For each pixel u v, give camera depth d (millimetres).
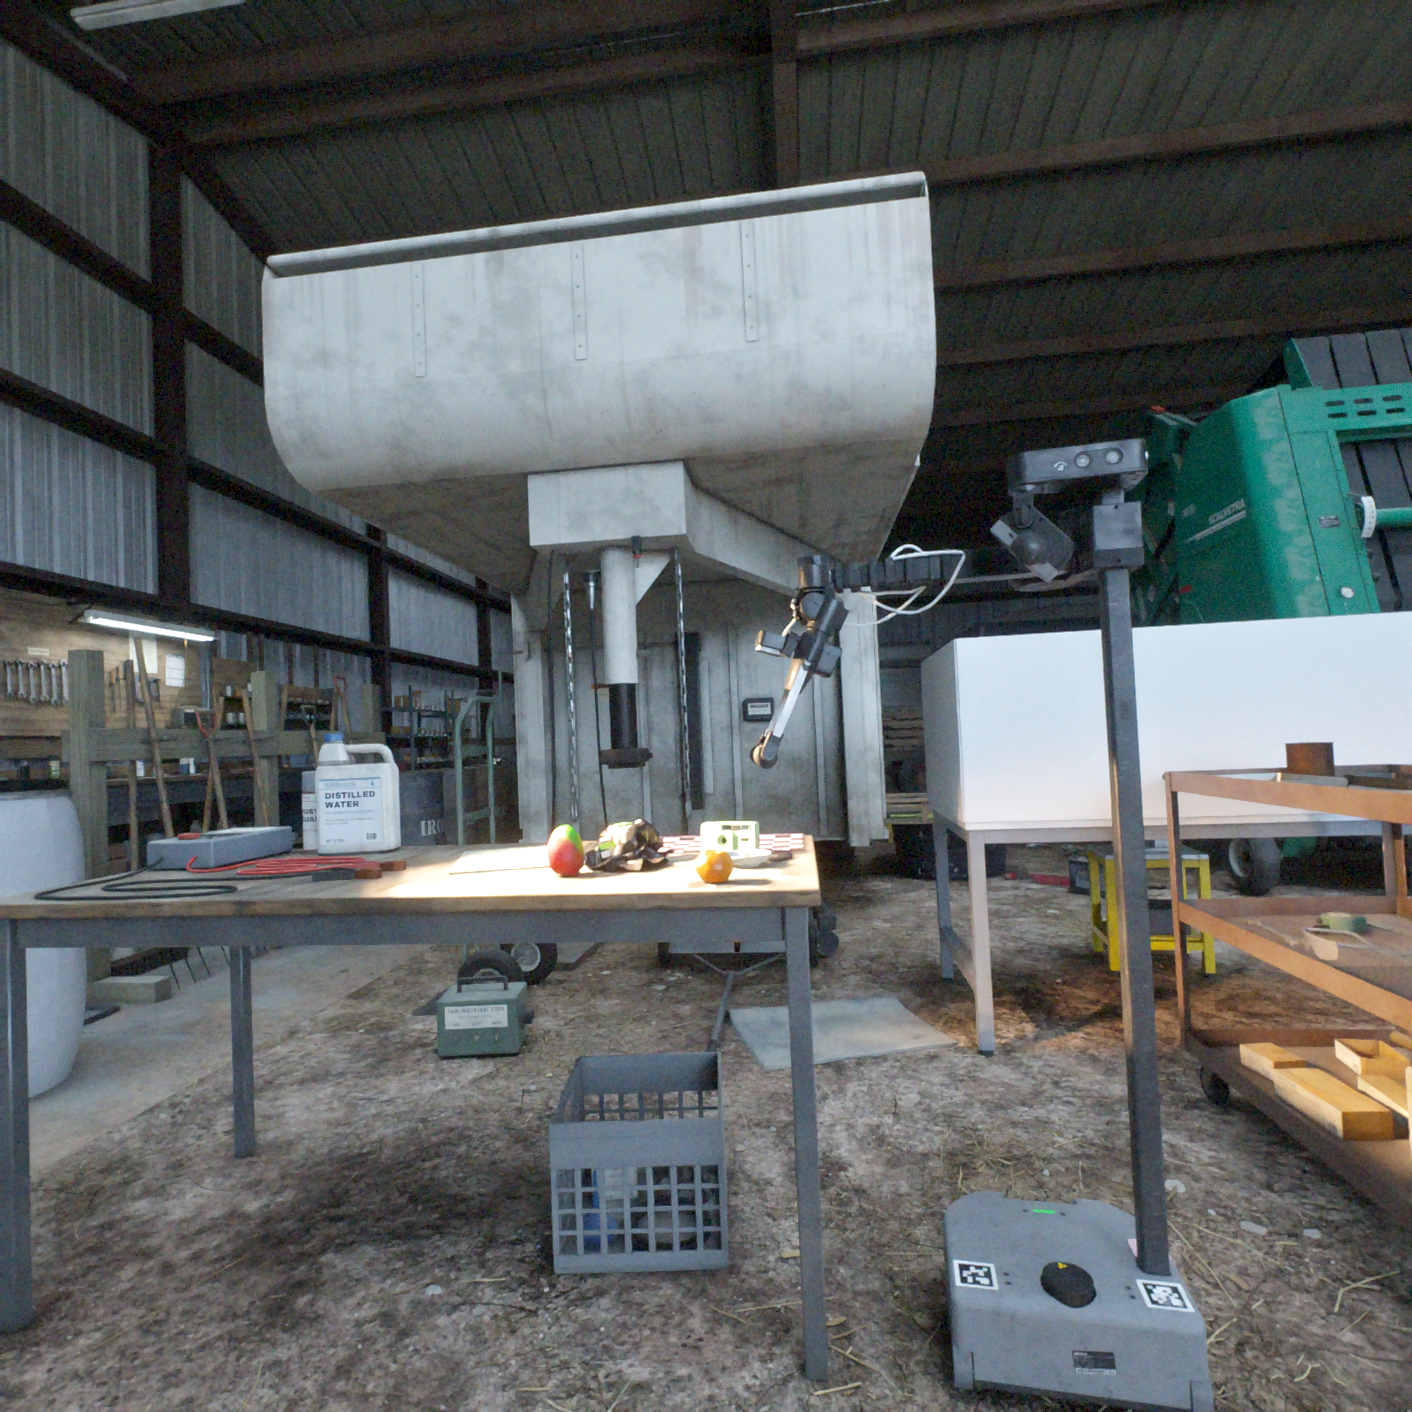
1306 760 2010
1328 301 10419
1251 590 4738
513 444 2500
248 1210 1775
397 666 11612
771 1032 2701
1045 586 1403
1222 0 6895
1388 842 2076
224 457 8235
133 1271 1578
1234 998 2851
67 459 6434
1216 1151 1846
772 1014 2825
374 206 8785
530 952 3377
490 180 8457
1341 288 10202
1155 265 9437
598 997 3171
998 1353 1172
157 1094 2415
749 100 7656
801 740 4449
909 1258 1517
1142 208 8947
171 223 7392
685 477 2623
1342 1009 2700
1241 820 2331
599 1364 1290
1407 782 1822
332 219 8905
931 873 5384
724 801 4496
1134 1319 1134
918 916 4329
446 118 7812
